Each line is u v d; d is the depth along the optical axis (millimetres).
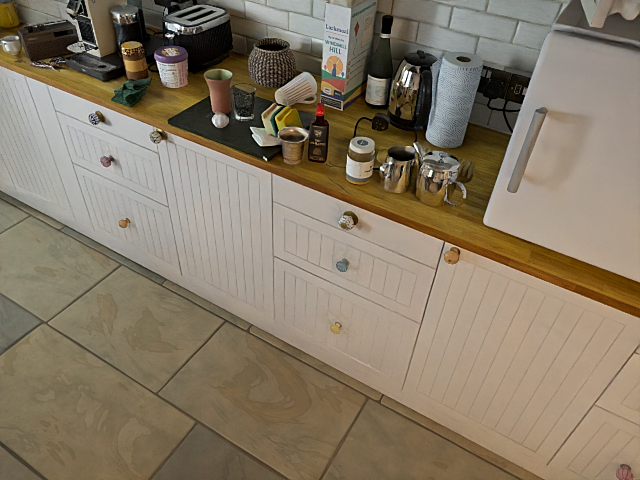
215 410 1865
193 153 1644
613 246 1116
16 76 1937
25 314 2151
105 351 2032
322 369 2018
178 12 1862
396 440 1812
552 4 1400
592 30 962
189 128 1561
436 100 1516
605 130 991
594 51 926
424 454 1779
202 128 1562
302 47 1893
